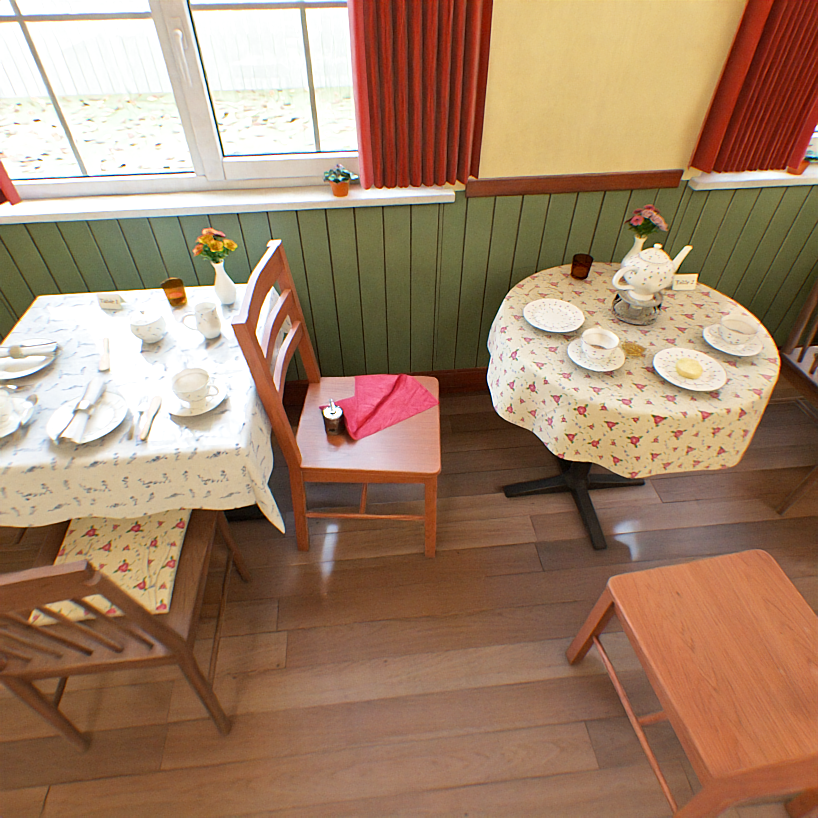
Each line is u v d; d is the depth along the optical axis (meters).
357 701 1.443
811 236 2.013
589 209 1.845
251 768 1.330
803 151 1.677
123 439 1.151
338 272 1.915
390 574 1.721
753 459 2.071
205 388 1.178
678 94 1.613
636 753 1.347
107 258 1.789
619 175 1.752
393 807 1.269
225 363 1.346
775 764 0.782
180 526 1.307
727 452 1.281
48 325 1.480
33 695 1.164
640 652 1.141
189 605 1.177
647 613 1.155
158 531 1.295
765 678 1.055
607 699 1.440
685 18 1.477
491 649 1.542
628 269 1.336
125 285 1.864
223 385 1.242
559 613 1.619
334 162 1.698
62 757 1.351
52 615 0.875
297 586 1.693
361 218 1.783
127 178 1.693
